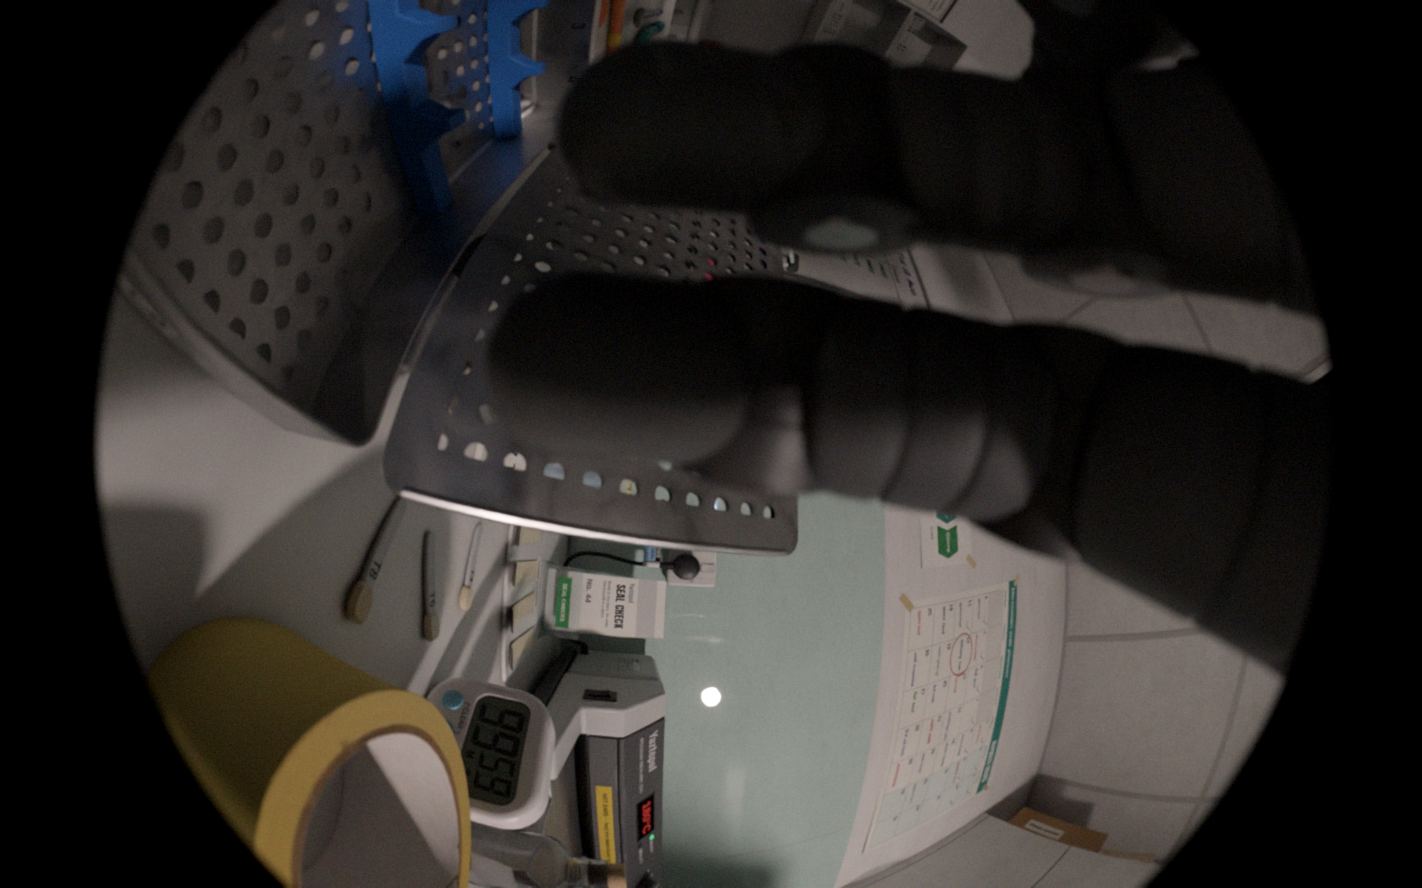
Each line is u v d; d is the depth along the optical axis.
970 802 0.468
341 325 0.061
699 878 0.325
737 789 0.430
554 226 0.105
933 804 0.461
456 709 0.103
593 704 0.260
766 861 0.364
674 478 0.108
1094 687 0.504
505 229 0.093
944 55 0.650
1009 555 0.745
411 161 0.060
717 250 0.158
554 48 0.090
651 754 0.276
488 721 0.105
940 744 0.527
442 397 0.072
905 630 0.608
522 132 0.111
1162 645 0.313
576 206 0.112
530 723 0.112
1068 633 0.709
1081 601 0.702
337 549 0.065
